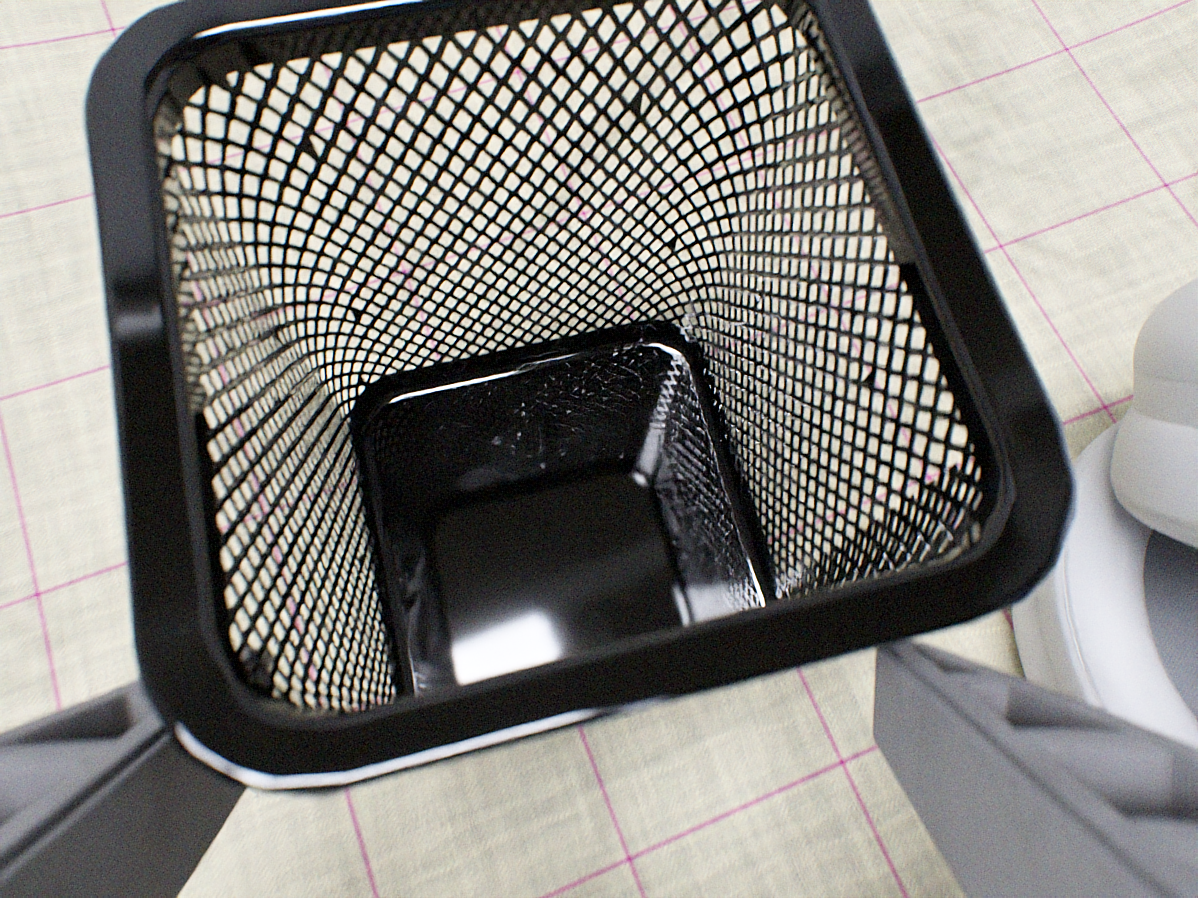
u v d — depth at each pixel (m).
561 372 0.191
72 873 0.062
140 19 0.093
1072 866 0.060
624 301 0.176
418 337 0.194
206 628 0.073
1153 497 0.121
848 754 0.167
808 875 0.160
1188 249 0.207
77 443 0.183
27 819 0.061
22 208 0.201
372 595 0.156
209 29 0.093
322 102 0.107
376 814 0.161
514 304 0.197
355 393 0.176
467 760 0.165
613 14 0.106
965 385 0.084
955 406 0.090
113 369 0.080
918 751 0.086
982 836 0.073
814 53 0.100
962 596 0.075
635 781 0.164
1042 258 0.205
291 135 0.210
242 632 0.084
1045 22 0.228
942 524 0.095
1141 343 0.130
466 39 0.222
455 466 0.183
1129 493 0.128
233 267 0.113
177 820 0.076
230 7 0.094
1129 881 0.055
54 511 0.178
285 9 0.095
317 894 0.157
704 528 0.180
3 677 0.167
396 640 0.170
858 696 0.171
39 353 0.190
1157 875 0.054
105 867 0.066
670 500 0.182
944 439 0.093
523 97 0.115
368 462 0.182
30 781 0.071
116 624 0.171
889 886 0.160
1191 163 0.215
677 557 0.178
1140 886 0.054
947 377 0.087
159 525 0.075
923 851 0.162
